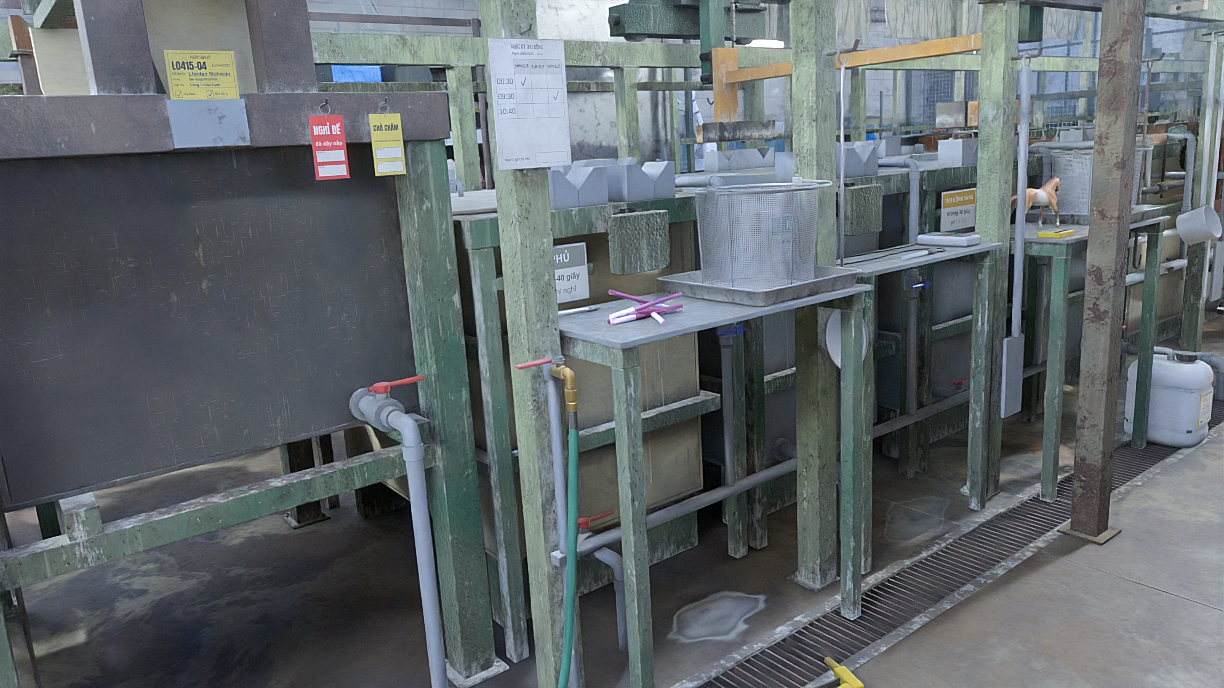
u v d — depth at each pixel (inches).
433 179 65.87
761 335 90.36
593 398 83.29
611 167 78.70
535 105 57.45
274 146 58.30
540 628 66.68
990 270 94.79
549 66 57.70
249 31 59.05
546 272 60.62
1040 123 203.31
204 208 59.86
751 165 148.79
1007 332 136.15
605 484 85.72
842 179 76.25
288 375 65.01
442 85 127.14
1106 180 85.25
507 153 56.65
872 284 81.80
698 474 93.65
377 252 67.96
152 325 58.87
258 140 57.59
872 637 77.28
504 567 74.67
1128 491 103.88
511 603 75.28
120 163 56.40
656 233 75.51
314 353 65.99
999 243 94.43
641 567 62.17
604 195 75.98
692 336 90.26
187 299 59.99
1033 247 97.91
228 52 55.36
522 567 82.32
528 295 59.97
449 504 70.65
